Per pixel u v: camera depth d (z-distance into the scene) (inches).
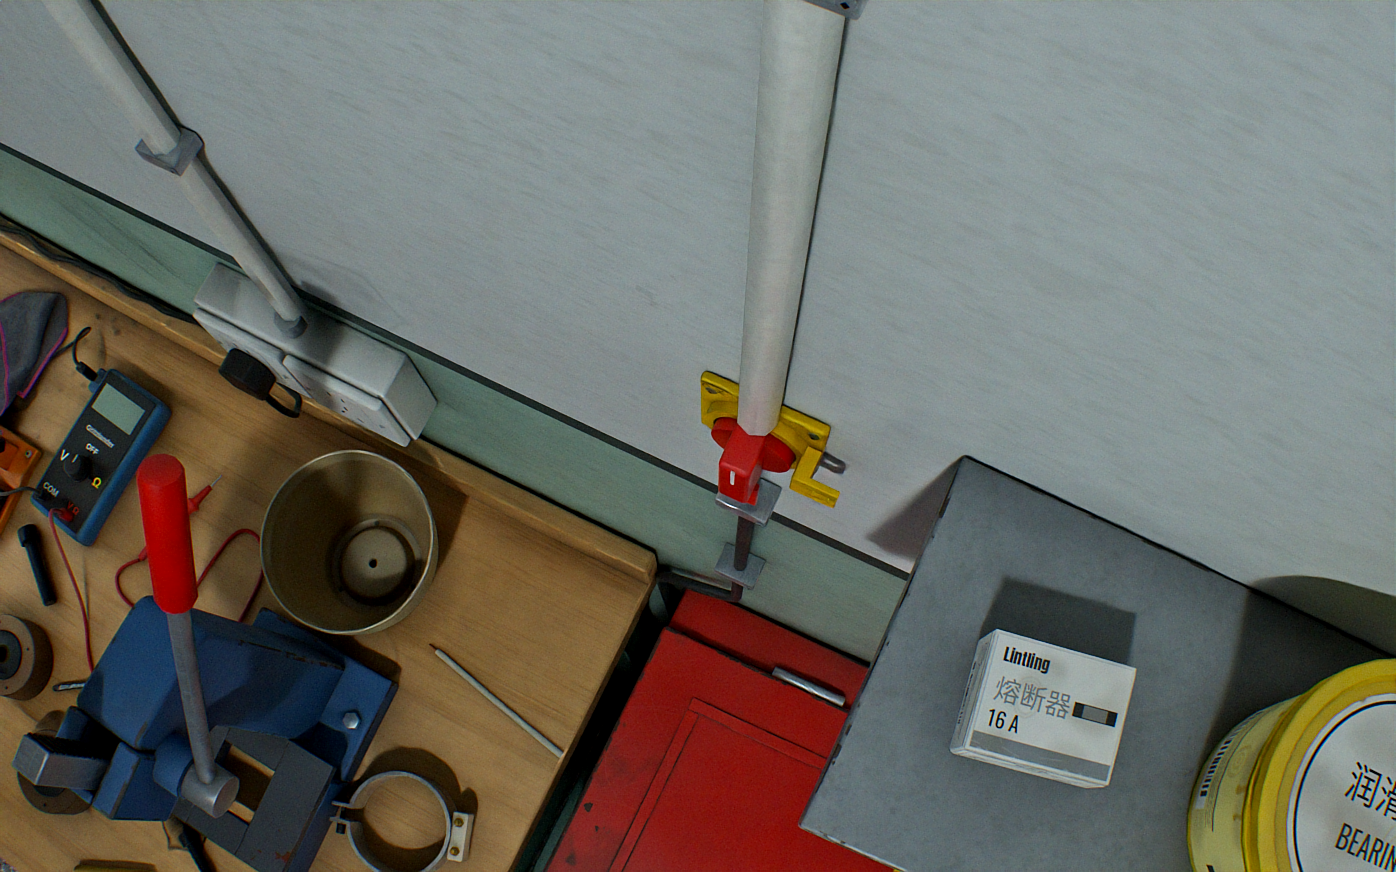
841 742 17.57
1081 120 10.26
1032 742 16.46
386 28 14.71
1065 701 16.65
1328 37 7.71
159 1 16.93
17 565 41.37
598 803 38.69
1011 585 18.33
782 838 38.28
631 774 39.03
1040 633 18.07
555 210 17.81
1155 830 16.98
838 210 13.96
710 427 22.54
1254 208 10.05
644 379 23.41
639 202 16.25
